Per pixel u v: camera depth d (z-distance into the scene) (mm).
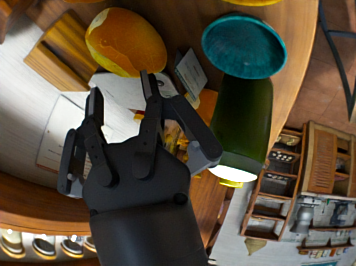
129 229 75
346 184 1201
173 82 292
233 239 1990
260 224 1943
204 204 823
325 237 1382
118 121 529
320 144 1501
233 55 177
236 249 1912
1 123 174
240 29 142
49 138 306
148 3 149
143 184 111
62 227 197
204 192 845
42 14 152
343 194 1202
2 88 160
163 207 88
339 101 1048
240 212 2110
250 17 104
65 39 171
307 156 1525
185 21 168
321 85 1054
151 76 159
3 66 145
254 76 173
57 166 335
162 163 117
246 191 2189
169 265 68
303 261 1384
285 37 133
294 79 186
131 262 66
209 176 866
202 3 135
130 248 70
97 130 147
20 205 142
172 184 110
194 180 883
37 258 220
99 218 80
